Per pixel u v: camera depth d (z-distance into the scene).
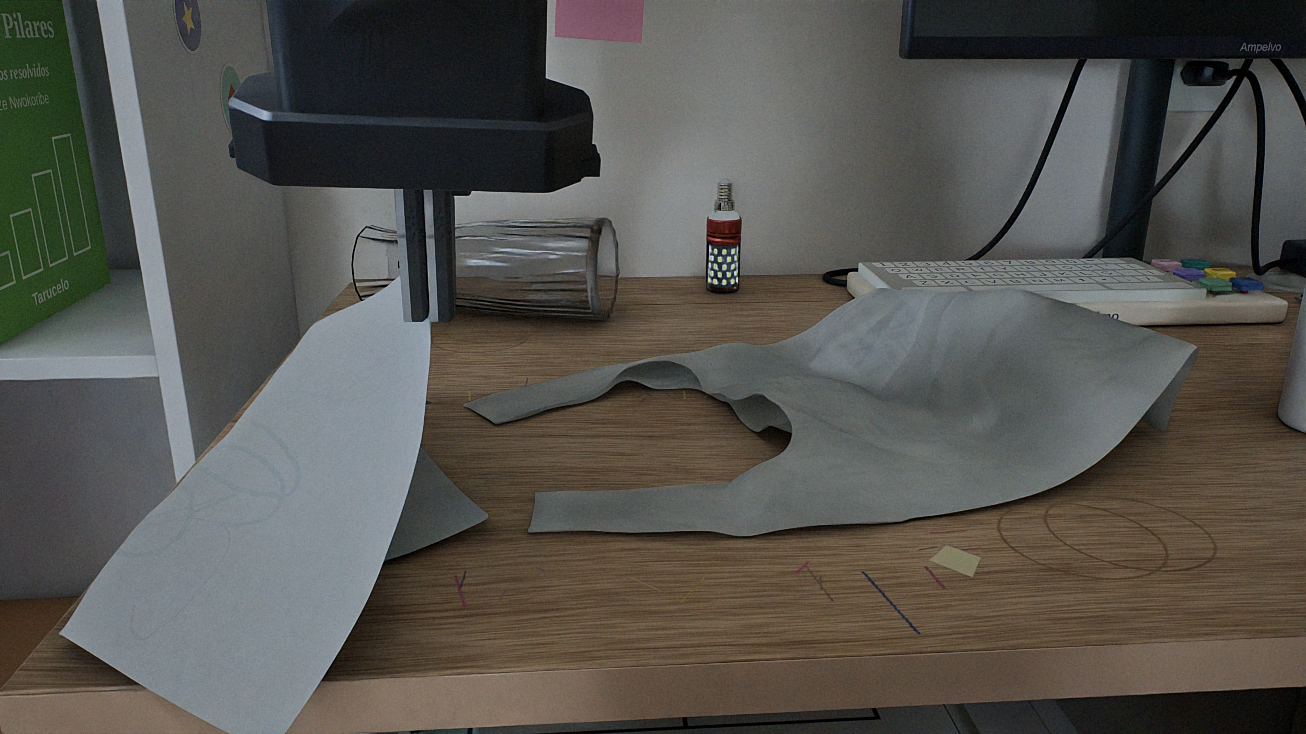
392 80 0.312
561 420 0.591
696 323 0.785
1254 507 0.485
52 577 0.966
